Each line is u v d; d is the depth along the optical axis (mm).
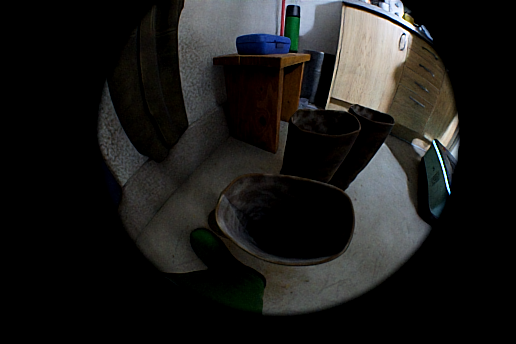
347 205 93
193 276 55
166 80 267
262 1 489
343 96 834
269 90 443
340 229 89
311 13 911
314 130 280
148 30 117
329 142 188
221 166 549
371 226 329
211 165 546
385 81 615
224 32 419
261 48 348
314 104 1105
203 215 360
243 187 140
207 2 253
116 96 100
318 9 851
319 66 882
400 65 488
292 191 143
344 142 185
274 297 153
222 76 535
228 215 121
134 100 148
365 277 159
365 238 295
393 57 490
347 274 195
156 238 213
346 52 647
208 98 507
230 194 123
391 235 265
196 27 292
